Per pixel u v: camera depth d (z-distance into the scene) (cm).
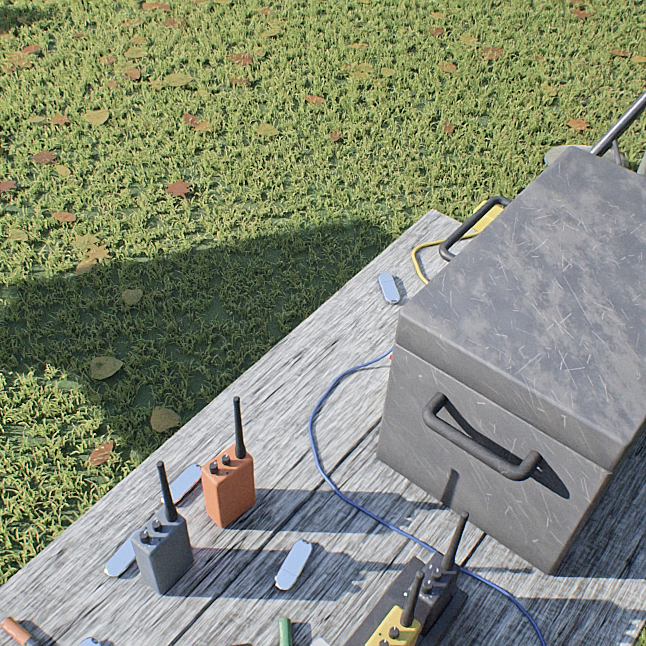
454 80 313.6
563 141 290.8
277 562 94.0
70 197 255.3
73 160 270.3
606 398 76.2
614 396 76.5
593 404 75.7
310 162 275.8
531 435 80.6
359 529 97.4
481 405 83.1
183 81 304.7
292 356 116.1
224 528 96.8
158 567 85.7
